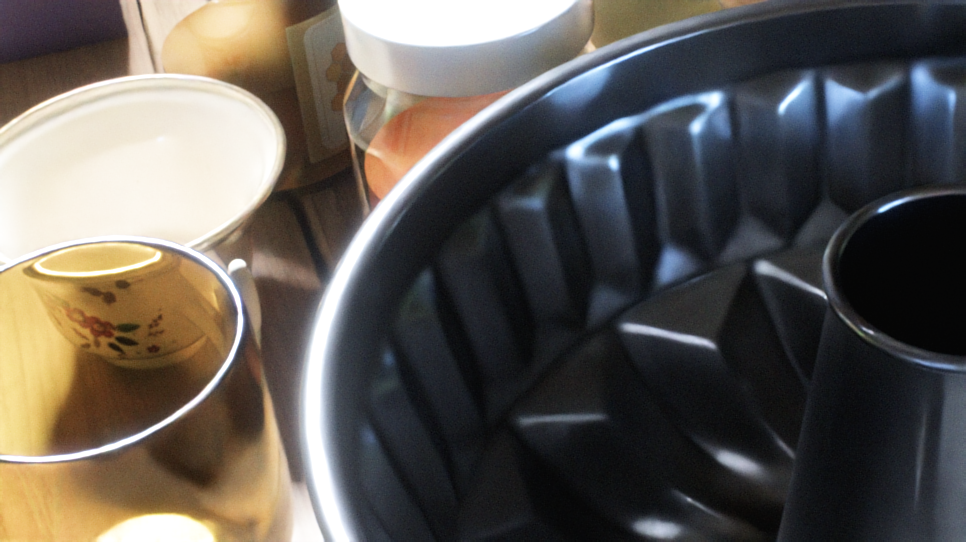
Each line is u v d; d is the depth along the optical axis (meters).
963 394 0.323
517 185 0.425
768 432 0.465
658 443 0.456
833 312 0.341
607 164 0.436
